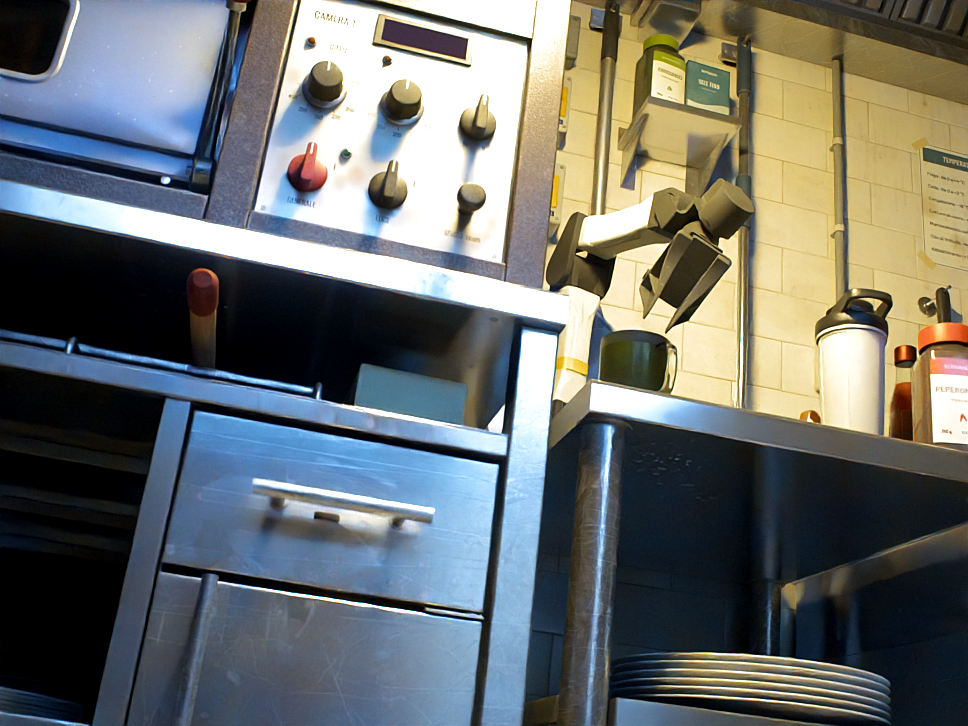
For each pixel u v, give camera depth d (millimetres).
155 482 963
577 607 1129
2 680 1249
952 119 2413
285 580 965
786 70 2346
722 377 2047
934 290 2235
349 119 1187
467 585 1001
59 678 1815
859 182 2287
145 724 897
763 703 1149
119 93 1157
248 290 1097
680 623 1862
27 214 1001
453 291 1076
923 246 2267
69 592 1865
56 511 1553
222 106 1164
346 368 1266
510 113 1238
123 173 1151
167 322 1198
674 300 1489
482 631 1009
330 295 1087
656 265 1468
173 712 906
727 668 1178
